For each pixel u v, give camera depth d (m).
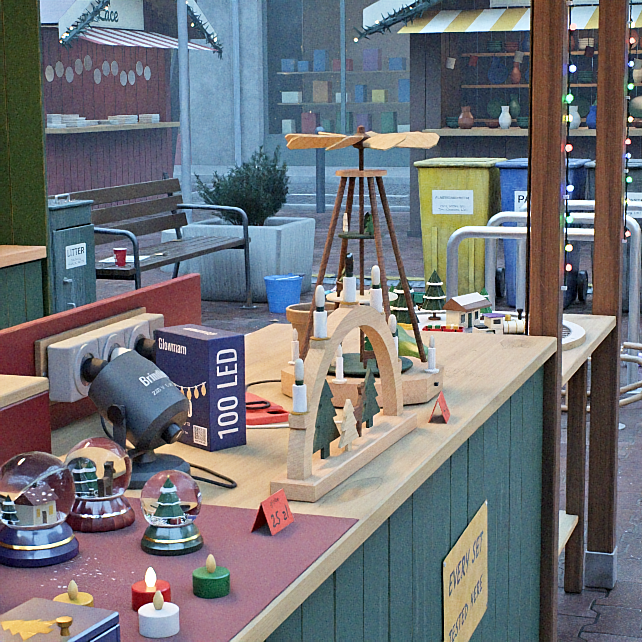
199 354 1.973
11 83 4.295
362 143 2.274
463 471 2.252
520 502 2.713
